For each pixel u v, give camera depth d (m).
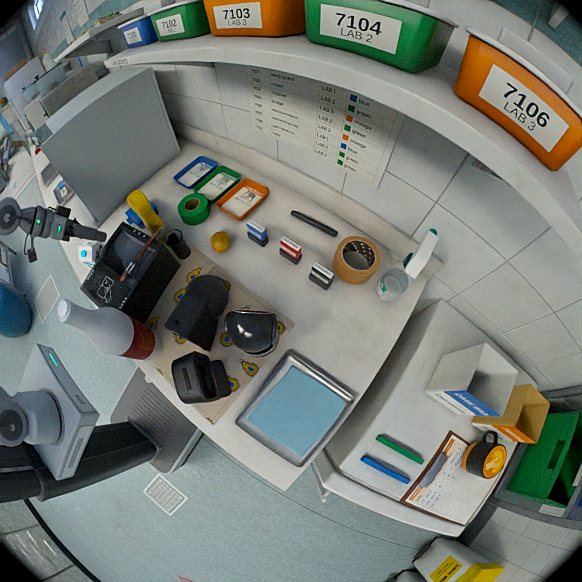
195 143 0.760
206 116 0.621
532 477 0.313
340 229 0.620
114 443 0.676
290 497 1.043
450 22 0.087
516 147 0.111
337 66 0.133
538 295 0.351
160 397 1.017
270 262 0.580
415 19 0.087
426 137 0.324
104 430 0.700
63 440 0.331
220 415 0.449
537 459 0.348
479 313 0.543
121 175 0.588
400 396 0.513
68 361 1.259
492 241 0.375
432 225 0.466
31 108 0.492
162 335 0.507
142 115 0.509
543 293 0.336
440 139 0.308
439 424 0.481
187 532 0.881
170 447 0.922
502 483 0.396
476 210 0.358
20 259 1.578
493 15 0.078
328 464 0.515
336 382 0.482
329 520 0.974
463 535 0.788
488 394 0.421
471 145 0.120
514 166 0.105
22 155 2.660
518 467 0.404
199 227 0.616
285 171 0.618
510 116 0.104
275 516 0.985
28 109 0.477
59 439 0.328
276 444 0.428
